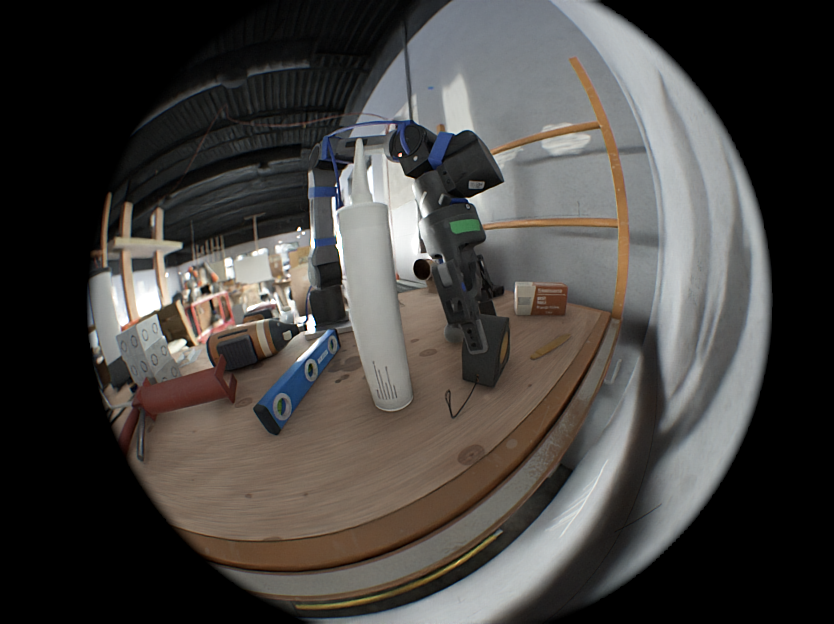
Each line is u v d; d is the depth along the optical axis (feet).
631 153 0.873
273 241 32.753
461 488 0.358
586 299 1.862
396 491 0.355
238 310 11.127
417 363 0.982
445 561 0.171
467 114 2.398
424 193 0.687
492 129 2.182
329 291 1.438
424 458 0.464
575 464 1.992
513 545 0.947
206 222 16.494
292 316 1.438
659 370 0.540
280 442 0.455
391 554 0.189
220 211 16.377
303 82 4.762
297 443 0.471
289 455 0.413
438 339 1.223
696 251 0.243
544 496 1.756
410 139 0.643
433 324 1.462
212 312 10.946
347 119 8.441
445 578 0.705
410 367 0.951
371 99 5.199
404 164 0.704
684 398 0.191
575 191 1.629
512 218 2.483
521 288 1.393
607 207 1.375
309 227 36.810
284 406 0.591
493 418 0.588
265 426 0.462
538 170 1.913
